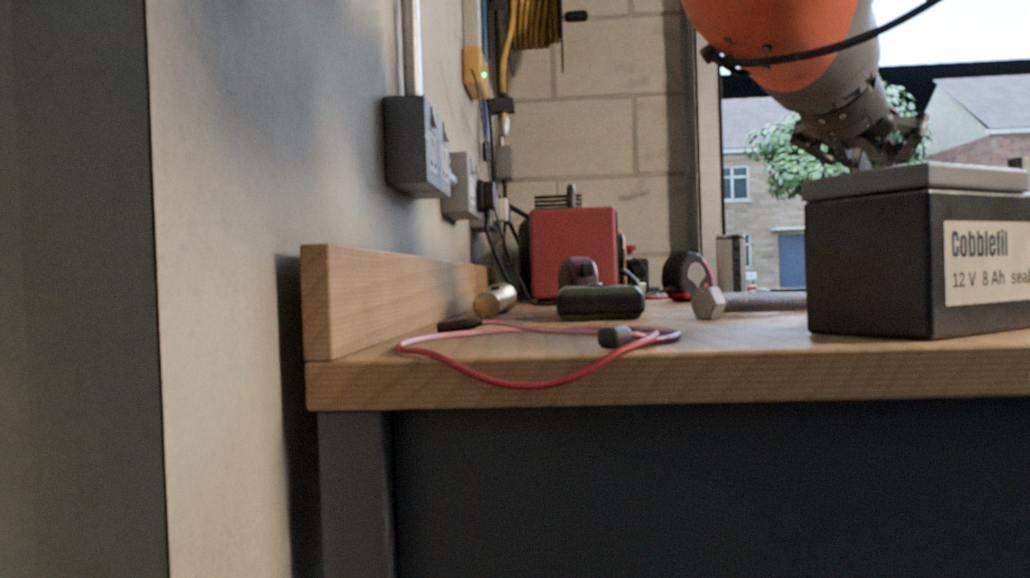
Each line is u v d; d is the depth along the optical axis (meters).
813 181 0.486
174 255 0.320
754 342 0.456
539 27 1.694
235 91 0.386
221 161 0.367
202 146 0.348
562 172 2.064
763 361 0.411
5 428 0.313
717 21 0.555
